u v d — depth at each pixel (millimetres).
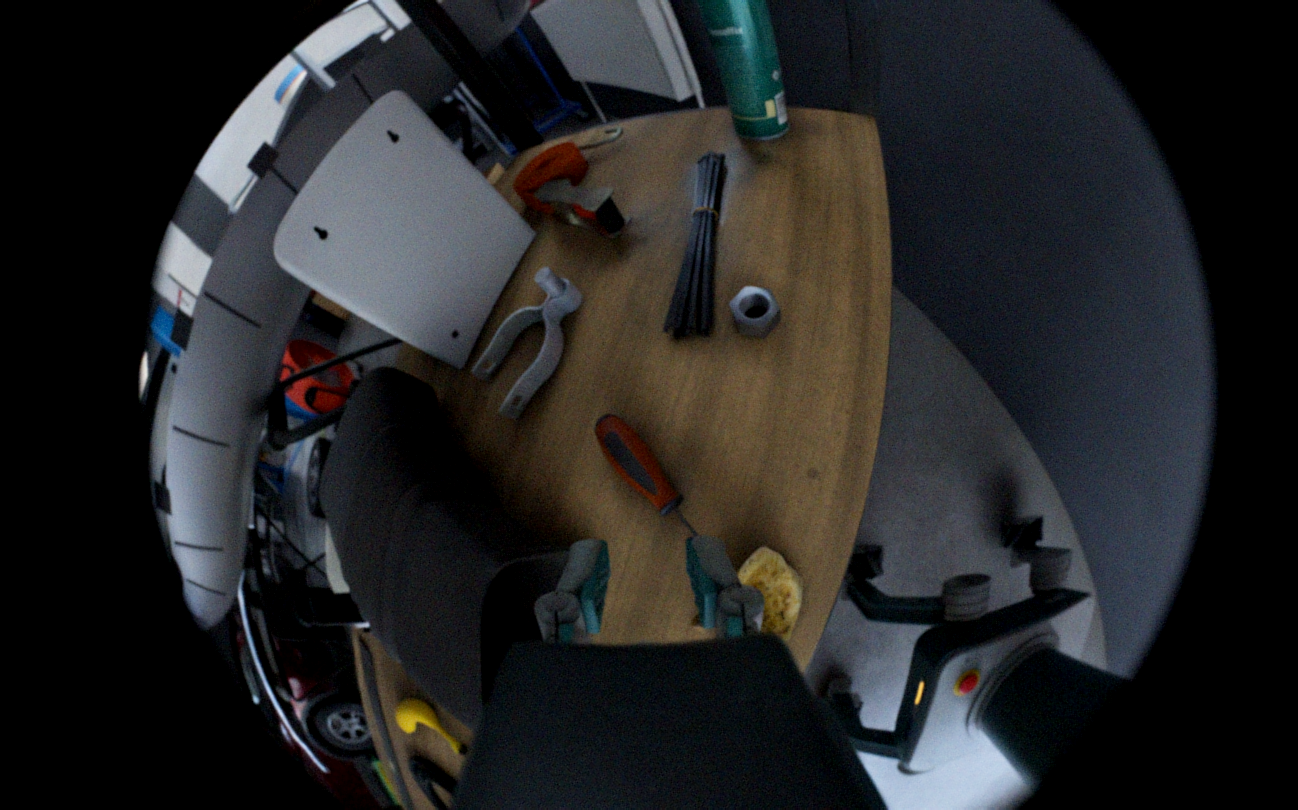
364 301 191
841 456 186
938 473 705
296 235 112
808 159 269
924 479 714
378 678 227
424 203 212
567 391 260
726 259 255
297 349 1321
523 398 265
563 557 204
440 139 195
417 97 301
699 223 258
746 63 209
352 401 214
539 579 211
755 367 220
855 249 225
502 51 1893
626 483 221
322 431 2001
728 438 211
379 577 141
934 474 708
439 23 187
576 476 234
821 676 618
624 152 359
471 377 305
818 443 193
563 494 232
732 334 233
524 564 217
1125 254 136
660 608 187
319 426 289
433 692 103
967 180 416
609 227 295
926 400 773
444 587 124
